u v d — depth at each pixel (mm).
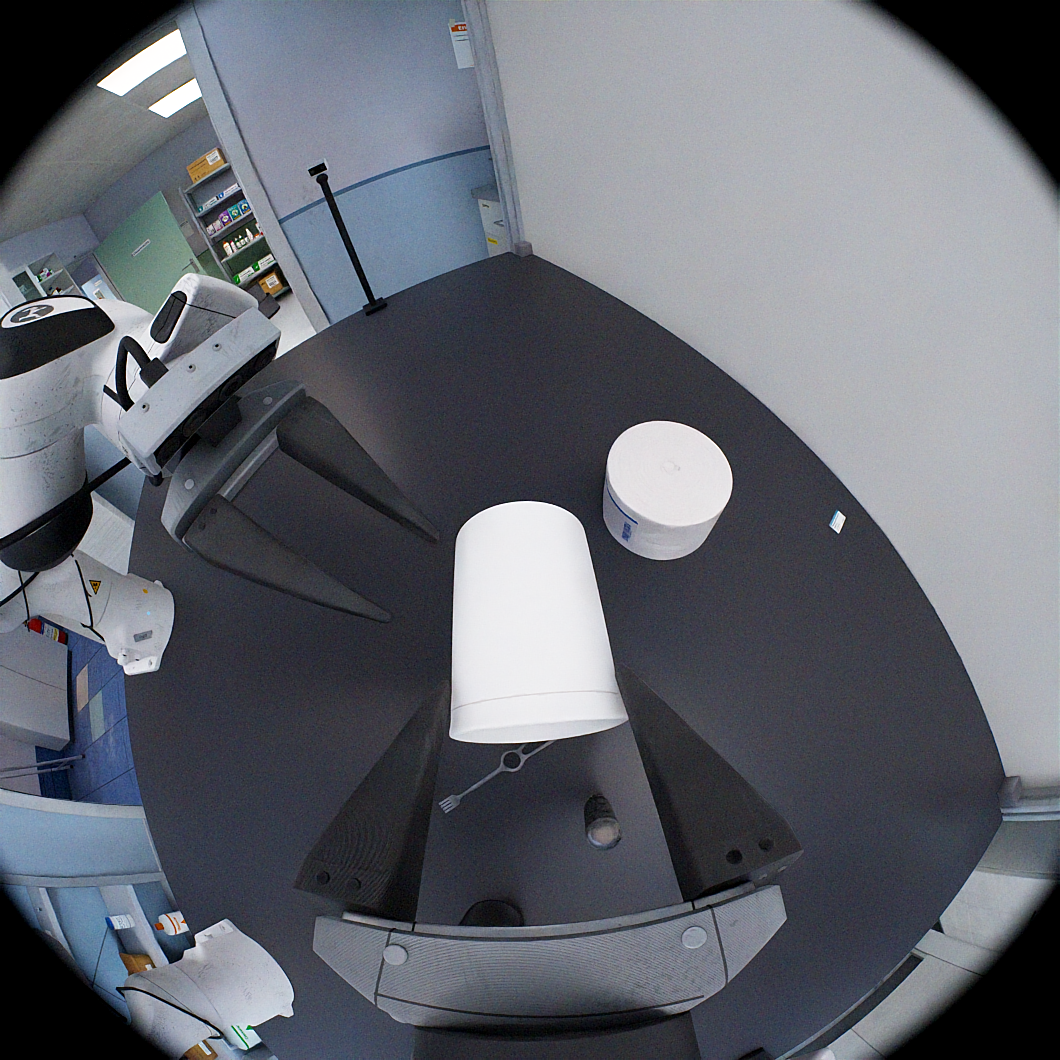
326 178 469
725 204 331
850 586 356
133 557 543
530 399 555
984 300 109
